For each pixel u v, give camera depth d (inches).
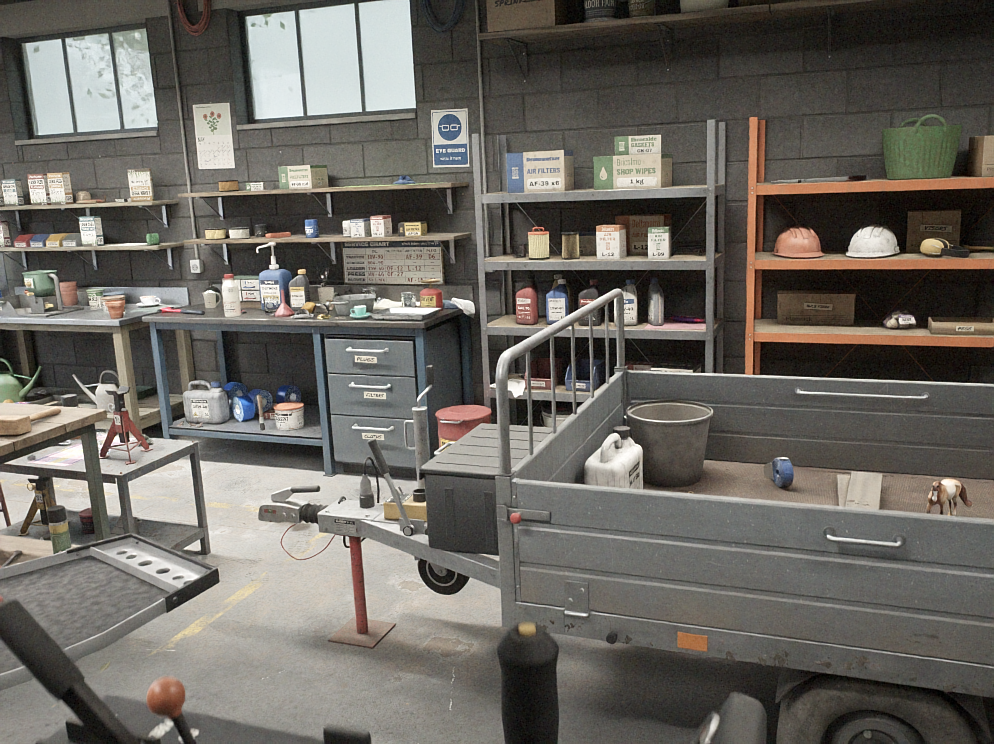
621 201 190.29
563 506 87.51
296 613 138.01
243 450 222.47
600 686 115.15
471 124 198.25
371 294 201.98
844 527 78.43
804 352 183.81
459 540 110.45
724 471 127.13
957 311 172.26
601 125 188.36
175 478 203.64
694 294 189.13
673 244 188.46
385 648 126.68
